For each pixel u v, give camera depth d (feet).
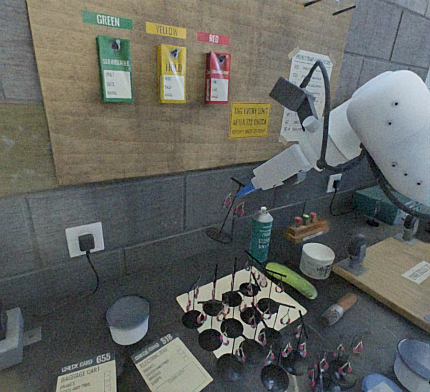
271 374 1.811
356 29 3.279
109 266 2.545
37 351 1.885
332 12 2.885
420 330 2.244
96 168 2.108
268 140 3.015
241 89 2.590
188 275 2.726
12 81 1.713
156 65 2.090
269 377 1.792
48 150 1.952
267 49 2.596
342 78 3.453
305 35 2.791
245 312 2.291
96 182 2.214
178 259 2.980
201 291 2.515
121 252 2.578
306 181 3.785
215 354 1.932
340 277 2.833
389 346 2.084
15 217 1.982
